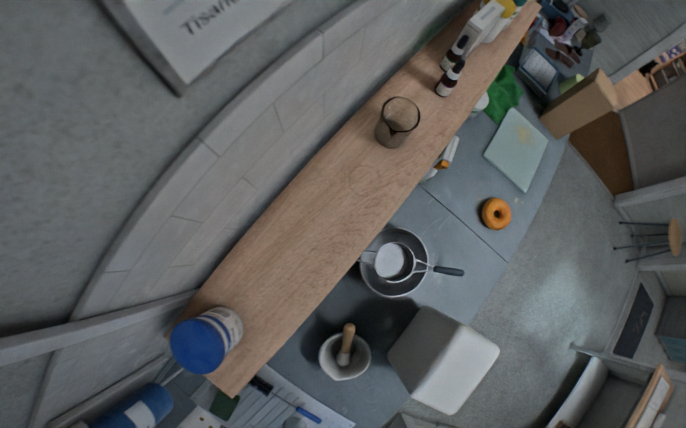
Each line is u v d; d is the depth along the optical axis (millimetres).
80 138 105
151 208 193
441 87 482
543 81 865
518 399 1487
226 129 219
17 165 72
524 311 1624
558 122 807
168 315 388
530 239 1727
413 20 397
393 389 668
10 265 84
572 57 983
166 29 104
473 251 762
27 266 99
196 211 268
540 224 1755
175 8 99
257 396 629
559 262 1713
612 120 2070
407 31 418
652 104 1620
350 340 593
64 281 141
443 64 508
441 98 509
